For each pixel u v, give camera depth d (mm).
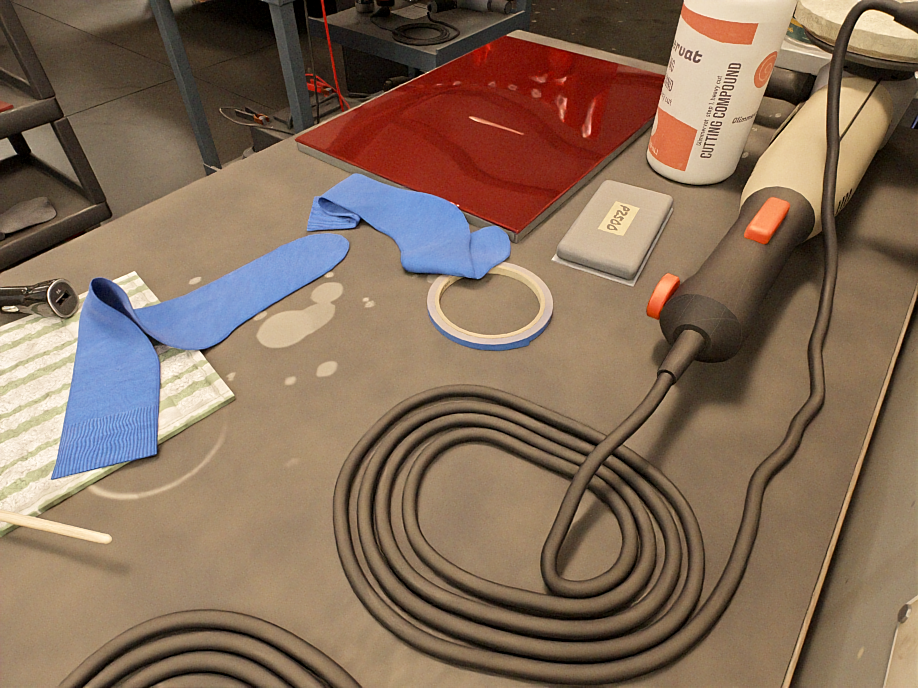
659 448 356
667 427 367
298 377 396
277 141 1596
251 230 517
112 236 510
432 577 300
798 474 343
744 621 285
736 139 539
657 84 715
